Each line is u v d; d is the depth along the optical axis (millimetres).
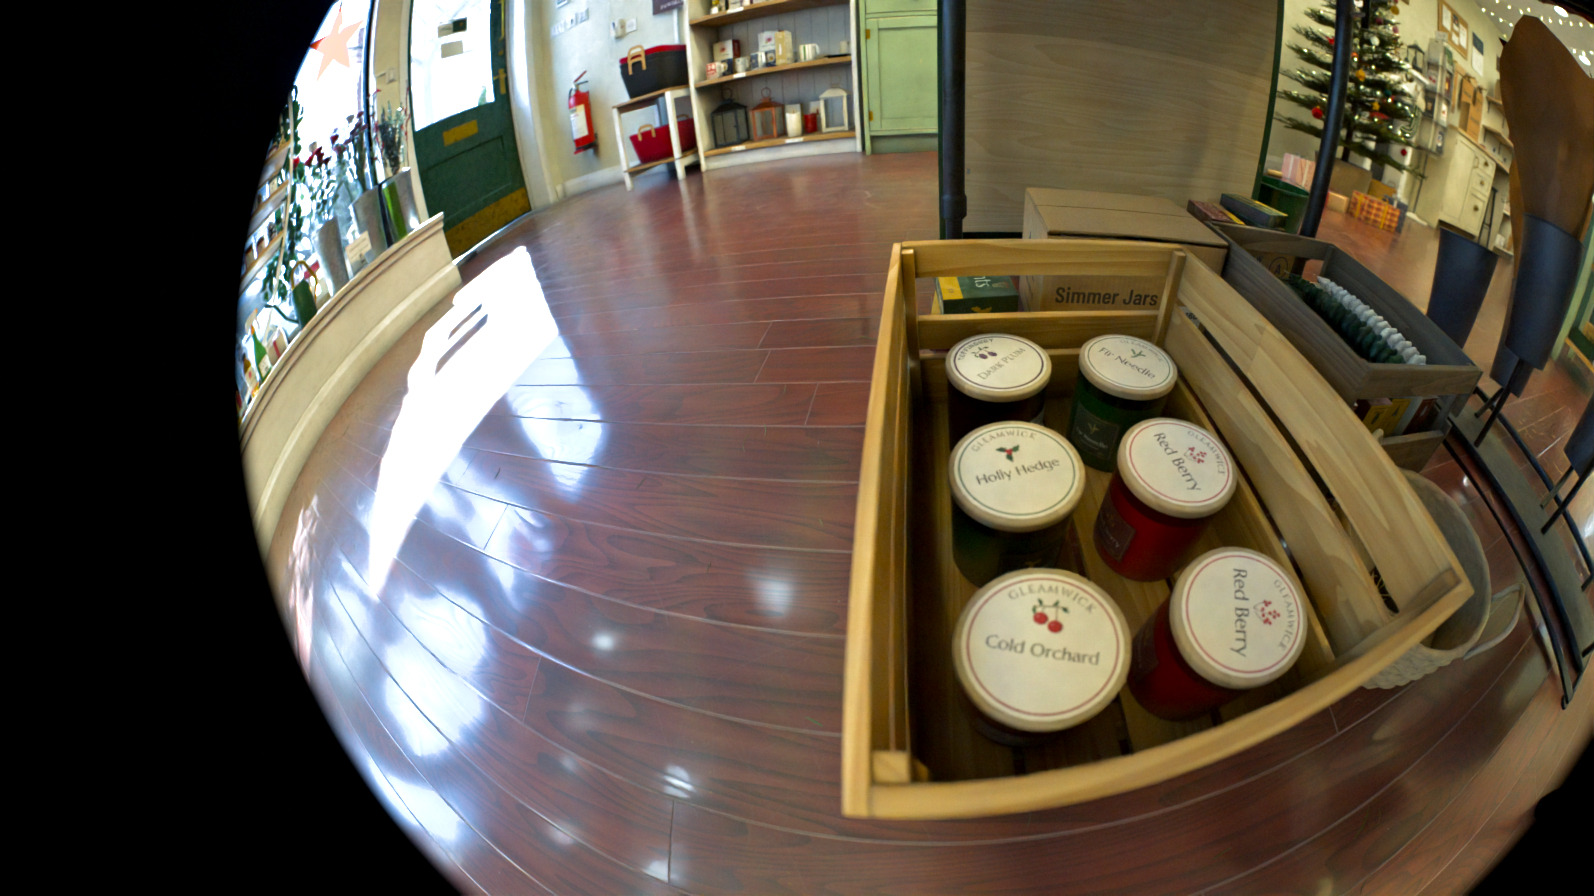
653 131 1675
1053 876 151
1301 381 256
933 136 1858
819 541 371
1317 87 1627
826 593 330
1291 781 170
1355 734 180
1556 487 238
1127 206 595
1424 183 2119
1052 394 508
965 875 154
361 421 371
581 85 1743
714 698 243
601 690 220
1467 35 1255
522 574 281
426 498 305
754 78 1938
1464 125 1638
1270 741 204
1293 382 265
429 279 862
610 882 80
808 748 225
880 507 182
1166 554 296
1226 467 290
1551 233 185
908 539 318
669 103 1599
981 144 699
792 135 1935
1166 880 133
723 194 1432
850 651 124
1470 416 442
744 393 534
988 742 229
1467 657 134
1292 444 385
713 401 520
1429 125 1737
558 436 448
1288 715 91
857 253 895
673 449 450
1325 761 172
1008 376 377
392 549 213
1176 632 199
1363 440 197
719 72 1705
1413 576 142
